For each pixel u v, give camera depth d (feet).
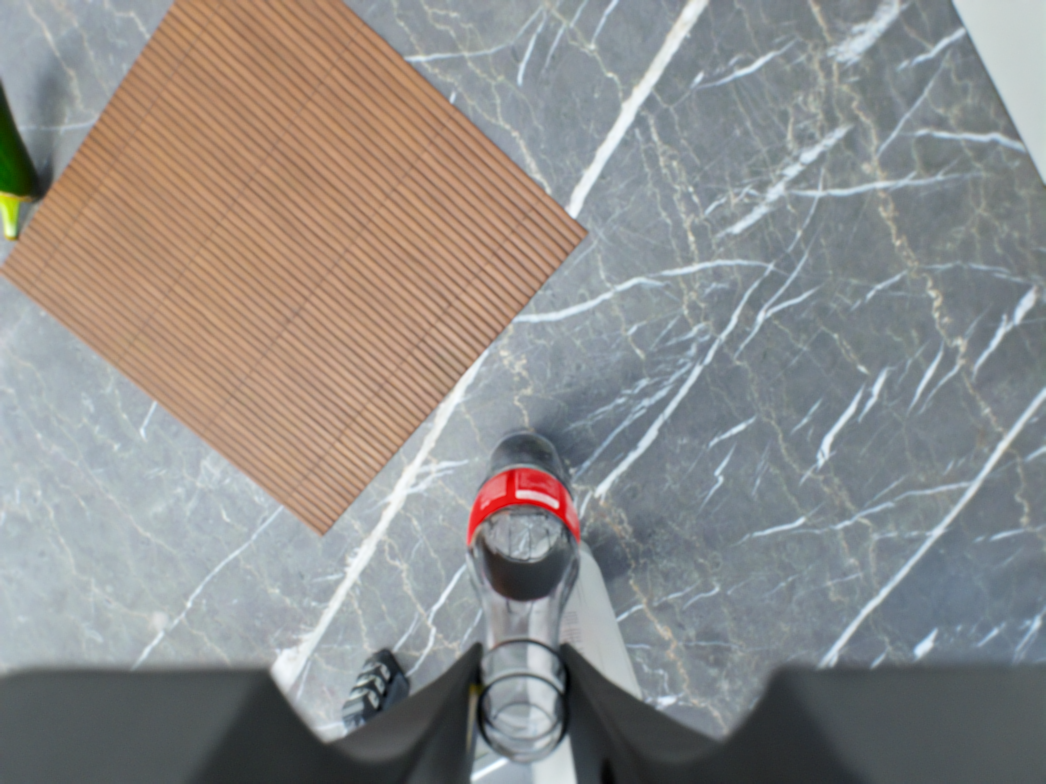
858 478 0.818
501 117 0.747
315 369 0.811
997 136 0.723
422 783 0.170
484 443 0.834
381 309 0.789
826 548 0.840
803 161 0.740
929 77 0.714
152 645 0.927
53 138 0.779
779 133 0.734
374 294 0.786
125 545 0.894
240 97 0.744
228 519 0.877
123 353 0.819
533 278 0.771
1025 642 0.854
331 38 0.725
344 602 0.895
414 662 0.910
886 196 0.743
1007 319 0.766
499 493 0.506
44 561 0.907
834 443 0.809
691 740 0.171
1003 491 0.811
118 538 0.892
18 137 0.720
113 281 0.800
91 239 0.790
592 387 0.810
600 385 0.809
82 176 0.774
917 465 0.810
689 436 0.817
